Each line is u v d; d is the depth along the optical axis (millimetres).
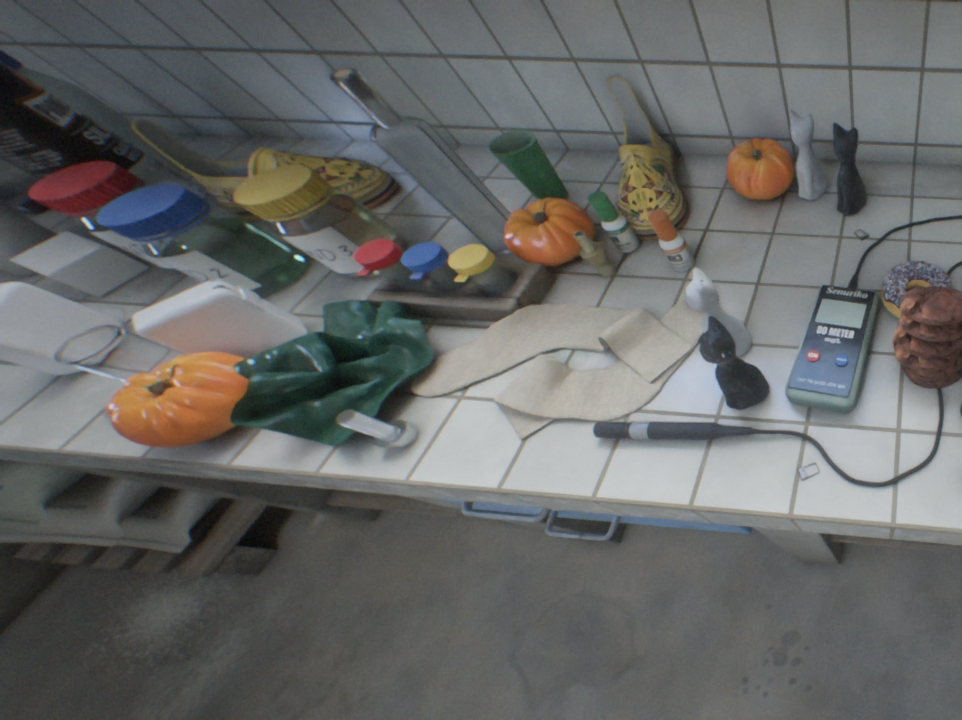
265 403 400
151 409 388
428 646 1067
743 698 1005
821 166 661
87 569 1169
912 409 442
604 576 1145
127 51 616
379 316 458
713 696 1007
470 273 460
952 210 603
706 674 1030
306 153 696
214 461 421
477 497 438
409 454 423
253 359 411
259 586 1142
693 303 397
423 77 612
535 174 572
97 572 1165
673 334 487
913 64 543
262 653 1063
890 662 1038
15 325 436
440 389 456
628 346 475
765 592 1120
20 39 614
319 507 1101
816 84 574
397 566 1164
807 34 525
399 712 999
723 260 557
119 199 455
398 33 564
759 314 510
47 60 638
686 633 1074
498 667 1042
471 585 1137
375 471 414
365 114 670
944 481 402
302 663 1051
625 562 1162
